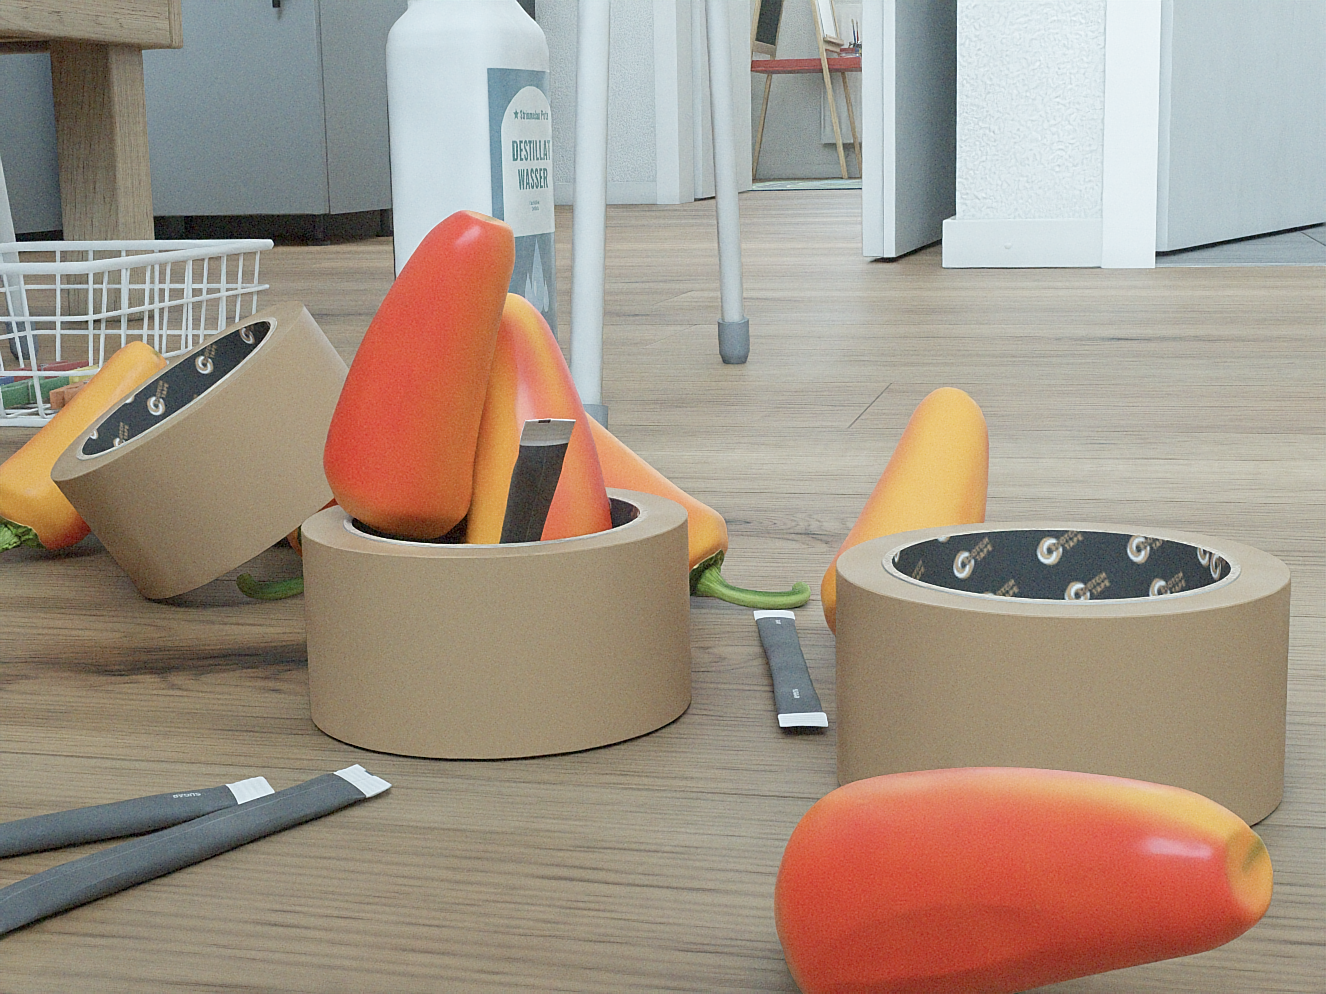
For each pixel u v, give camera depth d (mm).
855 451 921
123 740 489
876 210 2341
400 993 339
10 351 1486
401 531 494
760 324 1578
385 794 444
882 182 2333
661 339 1474
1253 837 276
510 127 1054
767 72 7649
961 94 2184
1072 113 2160
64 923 373
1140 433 958
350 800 433
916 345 1392
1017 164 2184
